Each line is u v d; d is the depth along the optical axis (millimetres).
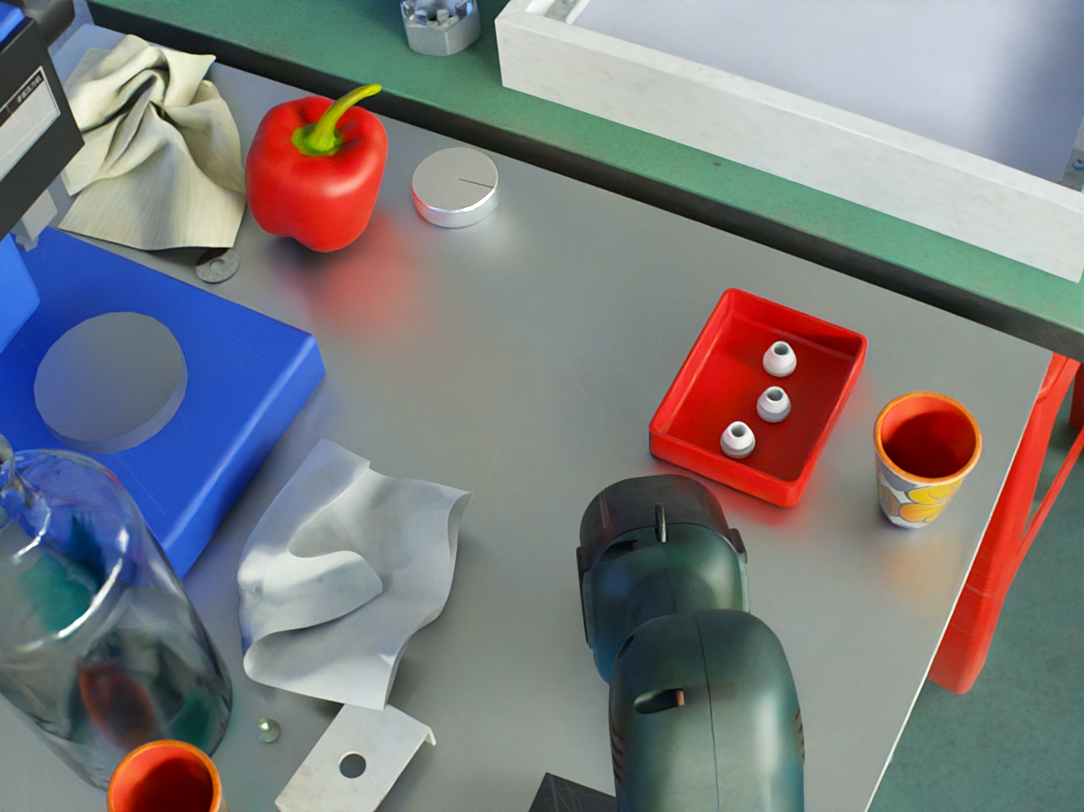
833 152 804
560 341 786
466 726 668
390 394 775
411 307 806
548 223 833
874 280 824
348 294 814
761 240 846
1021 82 839
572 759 656
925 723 1458
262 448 744
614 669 489
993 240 793
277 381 741
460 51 918
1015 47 856
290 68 936
